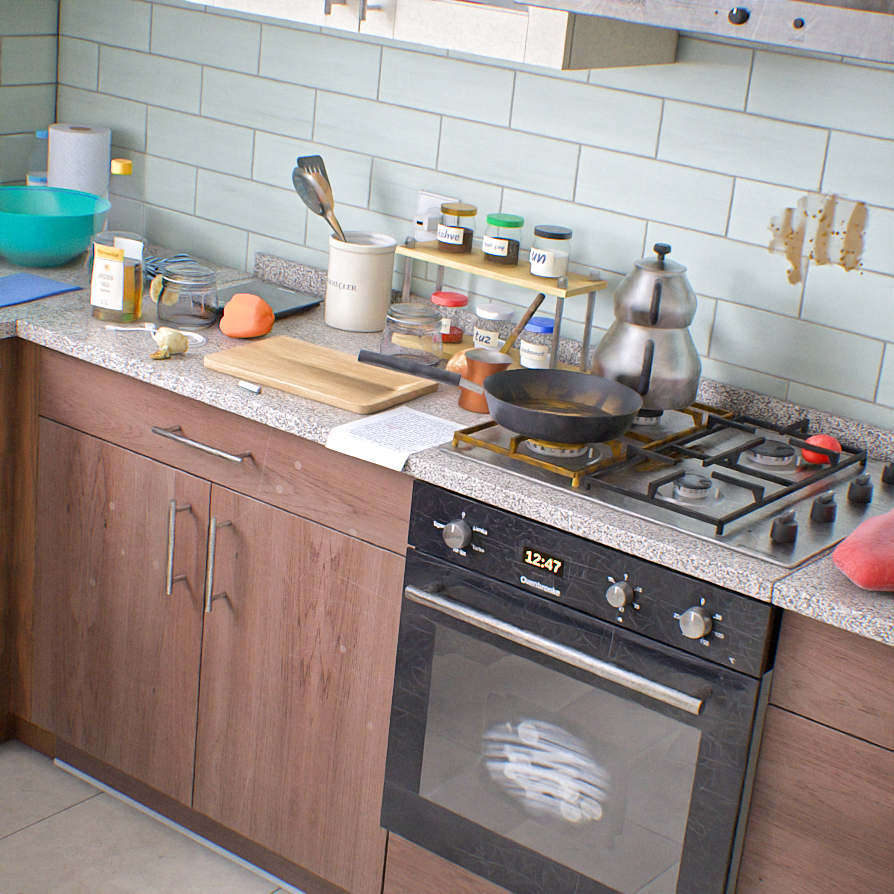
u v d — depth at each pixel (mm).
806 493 2630
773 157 2863
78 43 3782
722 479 2534
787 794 2398
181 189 3683
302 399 2845
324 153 3431
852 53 2242
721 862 2451
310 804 2965
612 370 2798
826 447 2718
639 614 2452
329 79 3387
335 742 2900
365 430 2726
